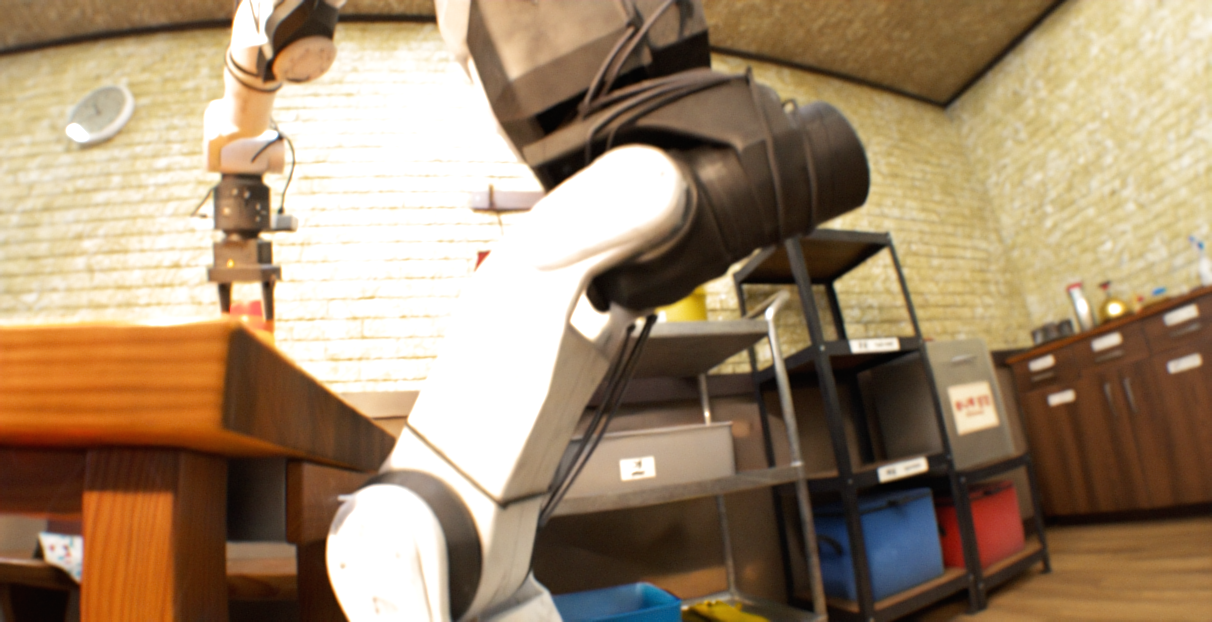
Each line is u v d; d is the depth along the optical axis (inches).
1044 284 87.53
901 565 48.50
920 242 87.20
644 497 37.42
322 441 18.57
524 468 15.69
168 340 10.88
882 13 82.38
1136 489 55.72
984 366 61.31
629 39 16.67
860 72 98.39
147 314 50.21
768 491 62.63
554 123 18.94
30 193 49.47
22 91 53.19
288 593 34.56
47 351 9.72
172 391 10.53
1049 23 77.83
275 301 55.57
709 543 58.46
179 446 12.38
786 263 68.33
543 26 17.14
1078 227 79.15
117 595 10.07
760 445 64.59
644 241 14.86
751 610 45.98
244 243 24.91
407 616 12.28
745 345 49.09
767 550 59.83
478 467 15.13
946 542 54.74
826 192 15.71
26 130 51.76
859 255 68.07
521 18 17.36
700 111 16.30
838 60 94.90
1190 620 26.22
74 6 53.20
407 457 15.83
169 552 10.99
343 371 54.85
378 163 65.01
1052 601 42.25
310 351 54.55
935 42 89.03
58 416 9.35
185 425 10.38
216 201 23.85
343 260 59.37
